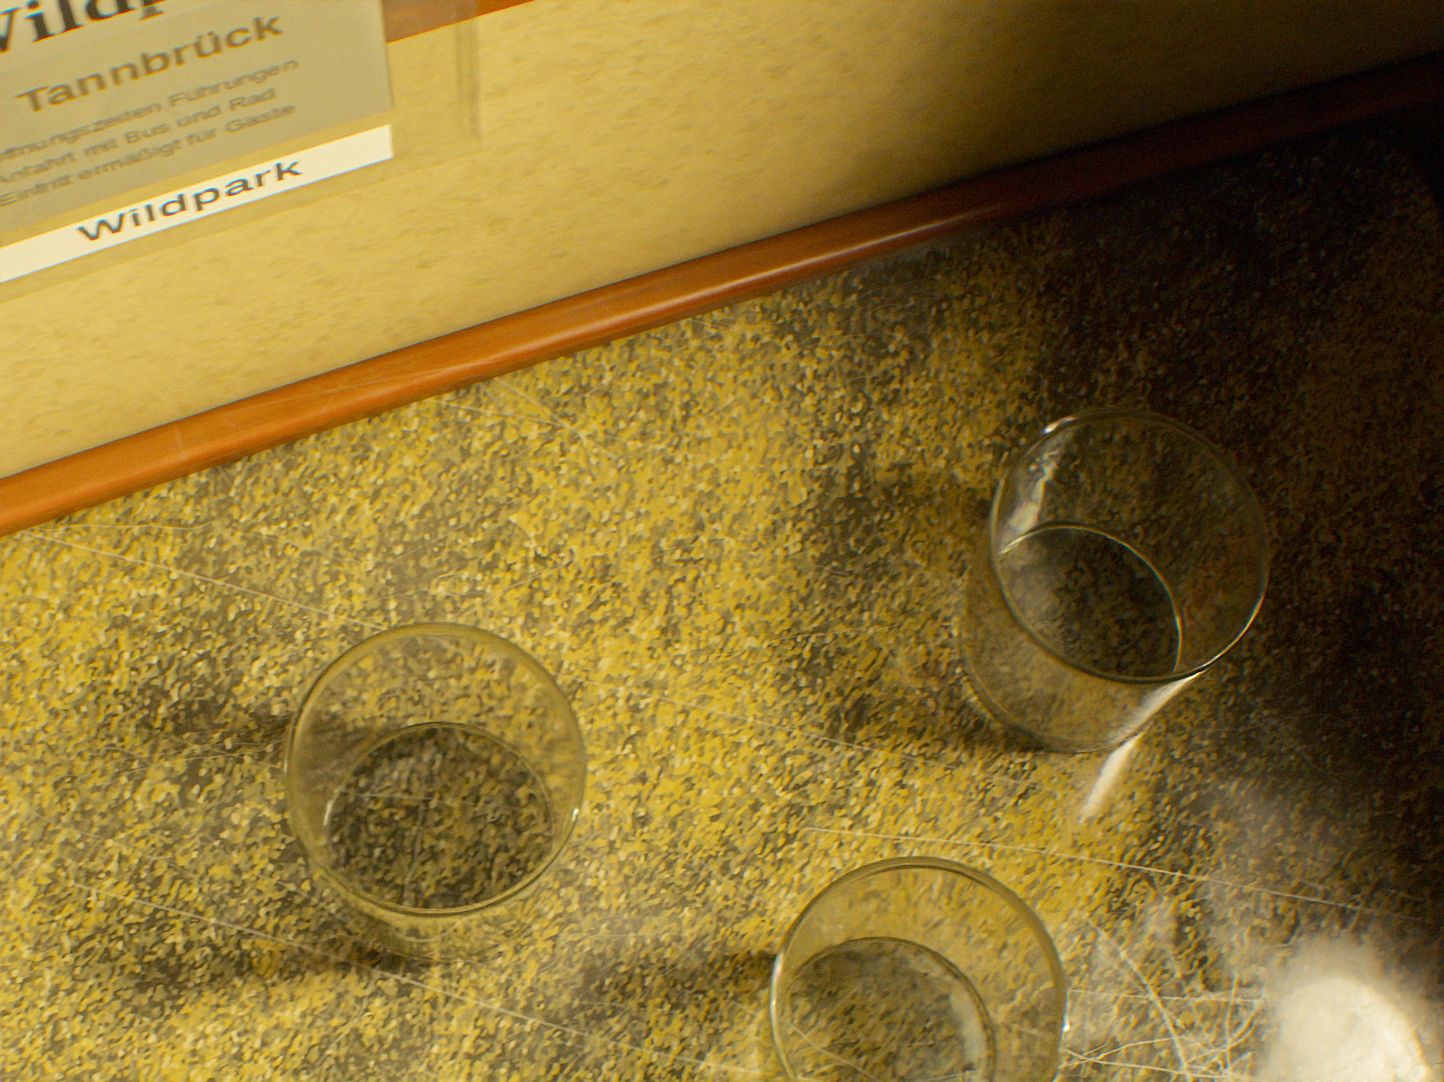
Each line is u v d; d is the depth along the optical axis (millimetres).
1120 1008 818
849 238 859
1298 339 858
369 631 850
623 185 796
